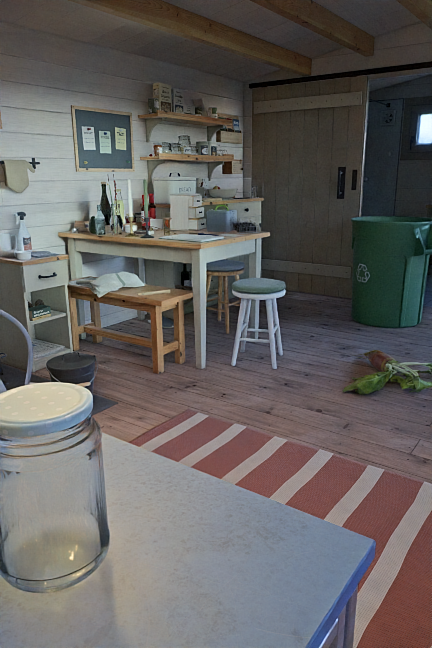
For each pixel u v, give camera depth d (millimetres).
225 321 3795
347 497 1856
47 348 3219
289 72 4699
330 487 1917
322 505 1813
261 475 1997
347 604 488
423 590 1439
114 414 2531
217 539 488
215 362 3224
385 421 2436
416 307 3900
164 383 2904
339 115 4482
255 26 3627
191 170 4555
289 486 1925
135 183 4030
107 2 2700
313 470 2027
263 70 4708
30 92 3193
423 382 2693
